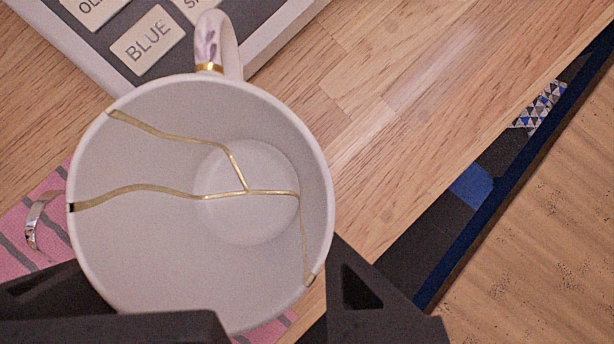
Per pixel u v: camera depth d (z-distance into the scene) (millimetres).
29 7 180
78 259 106
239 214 198
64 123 250
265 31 222
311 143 104
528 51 276
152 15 196
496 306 310
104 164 116
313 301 263
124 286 115
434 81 270
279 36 230
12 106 247
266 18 220
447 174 271
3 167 247
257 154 197
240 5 213
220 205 197
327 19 264
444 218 940
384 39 268
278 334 260
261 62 243
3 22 247
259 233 198
